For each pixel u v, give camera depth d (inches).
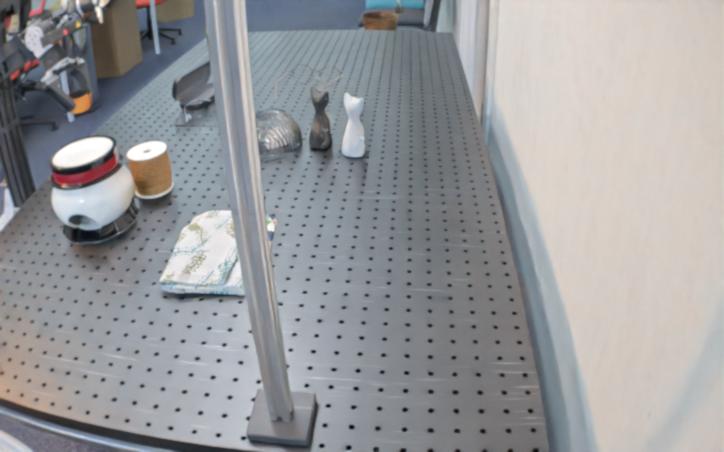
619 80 21.10
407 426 20.66
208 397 21.90
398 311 26.17
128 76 159.88
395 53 61.74
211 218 32.10
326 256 29.86
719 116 12.55
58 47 39.04
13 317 25.55
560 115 31.24
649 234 18.32
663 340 16.41
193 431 20.54
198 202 34.85
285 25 203.24
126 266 29.35
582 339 25.73
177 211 34.01
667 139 16.61
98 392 21.80
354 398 21.89
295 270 28.90
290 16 217.43
